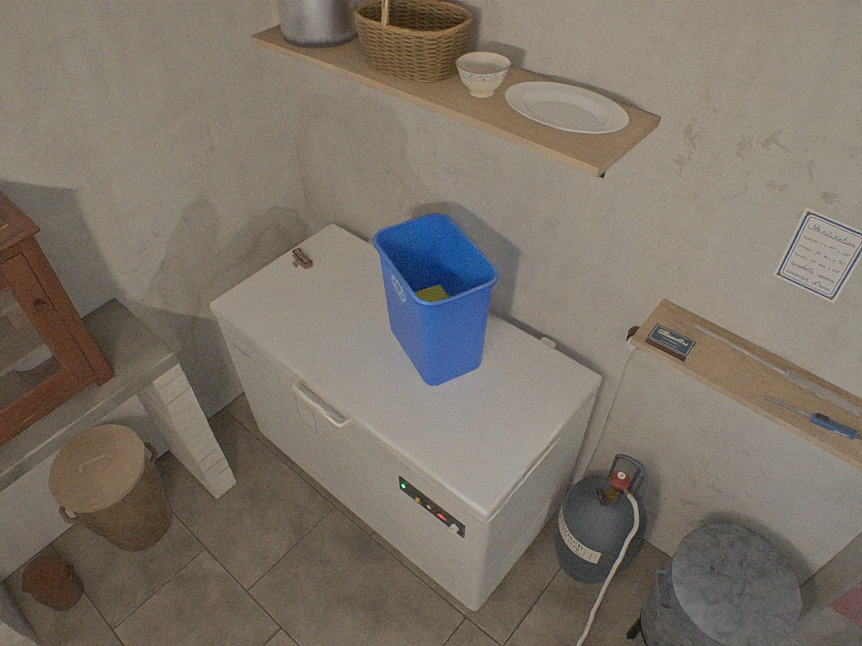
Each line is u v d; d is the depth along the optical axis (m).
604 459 2.306
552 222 1.806
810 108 1.160
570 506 2.121
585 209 1.696
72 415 1.783
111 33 1.705
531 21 1.468
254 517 2.515
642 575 2.329
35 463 1.717
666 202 1.511
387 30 1.436
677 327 1.606
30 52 1.556
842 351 1.406
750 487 1.869
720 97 1.272
